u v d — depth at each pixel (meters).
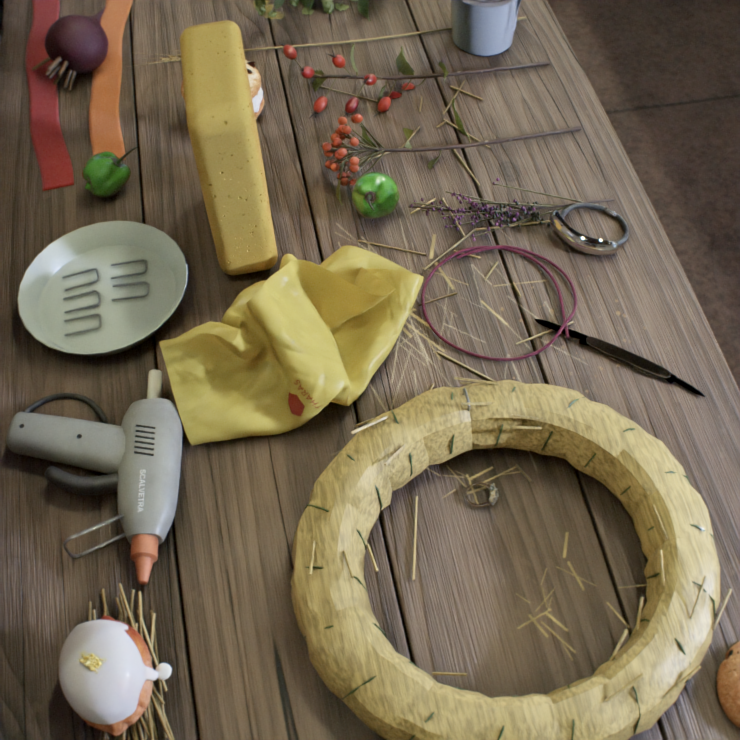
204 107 0.838
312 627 0.743
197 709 0.754
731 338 1.939
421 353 0.927
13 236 1.033
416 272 0.979
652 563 0.769
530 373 0.909
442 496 0.846
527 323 0.941
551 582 0.799
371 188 0.988
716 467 0.847
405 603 0.795
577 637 0.772
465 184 1.041
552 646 0.769
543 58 1.149
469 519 0.833
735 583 0.788
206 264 0.998
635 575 0.798
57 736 0.744
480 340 0.932
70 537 0.805
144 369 0.931
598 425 0.817
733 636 0.764
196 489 0.860
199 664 0.774
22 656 0.781
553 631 0.776
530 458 0.862
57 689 0.765
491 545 0.819
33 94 1.158
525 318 0.944
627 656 0.711
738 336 1.941
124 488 0.827
